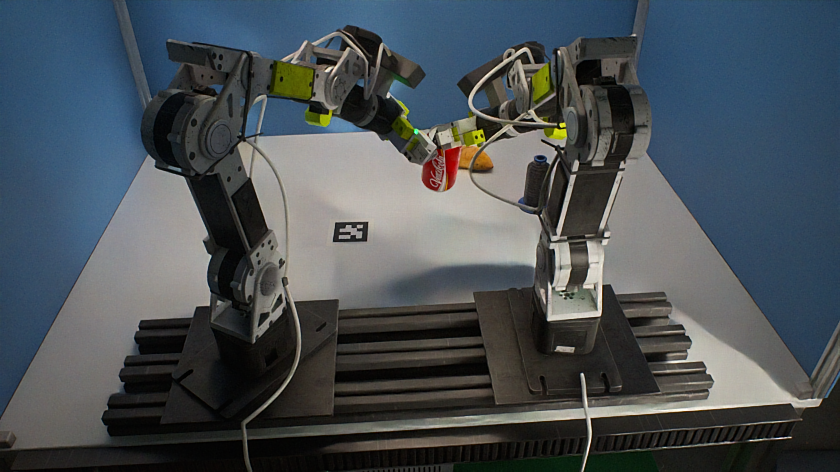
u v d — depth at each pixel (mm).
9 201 942
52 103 1080
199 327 971
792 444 1793
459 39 1468
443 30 1453
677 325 969
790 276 967
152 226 1270
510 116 1004
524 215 1285
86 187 1193
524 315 969
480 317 981
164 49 1435
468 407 880
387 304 1076
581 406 890
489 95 1026
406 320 987
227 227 775
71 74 1152
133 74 1443
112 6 1344
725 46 1119
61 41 1120
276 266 834
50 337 1021
